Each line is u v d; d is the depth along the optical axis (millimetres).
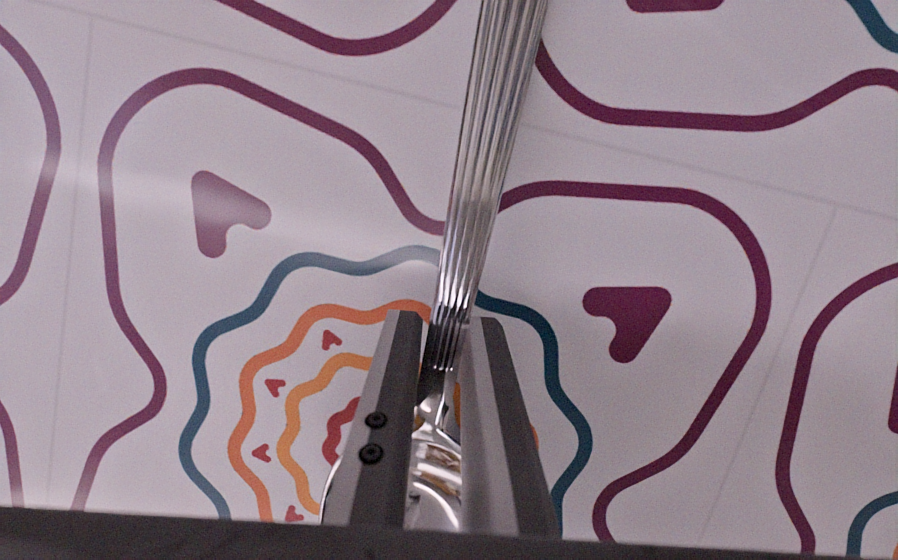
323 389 116
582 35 98
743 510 116
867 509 114
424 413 94
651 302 108
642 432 114
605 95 100
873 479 113
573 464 116
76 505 126
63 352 118
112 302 115
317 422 118
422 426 96
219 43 102
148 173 108
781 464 113
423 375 91
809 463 113
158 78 104
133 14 102
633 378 111
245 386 117
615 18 97
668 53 98
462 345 89
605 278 107
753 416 111
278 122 105
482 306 110
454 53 100
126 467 123
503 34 89
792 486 114
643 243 105
